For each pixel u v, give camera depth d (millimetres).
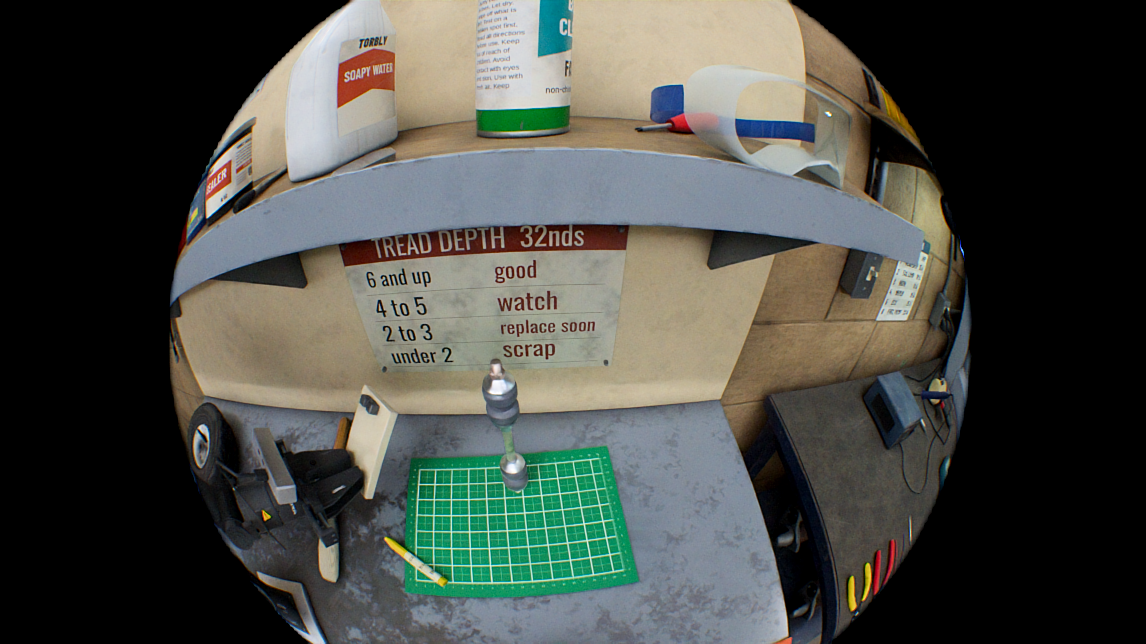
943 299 507
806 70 273
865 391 629
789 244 267
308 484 293
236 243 135
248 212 127
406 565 383
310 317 434
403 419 574
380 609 322
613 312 477
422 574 377
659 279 451
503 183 147
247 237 136
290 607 226
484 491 486
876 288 515
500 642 317
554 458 534
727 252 383
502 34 164
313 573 330
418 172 138
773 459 884
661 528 450
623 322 491
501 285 437
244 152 176
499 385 335
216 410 422
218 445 366
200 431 363
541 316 472
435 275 418
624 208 159
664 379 573
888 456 487
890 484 435
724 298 478
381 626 300
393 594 346
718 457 536
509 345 498
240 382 503
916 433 511
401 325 459
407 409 572
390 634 293
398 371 512
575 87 296
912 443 493
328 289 410
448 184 144
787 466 591
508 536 436
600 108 313
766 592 351
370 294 423
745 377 628
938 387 524
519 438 562
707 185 153
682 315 492
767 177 150
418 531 426
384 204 145
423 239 386
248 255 143
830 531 403
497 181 146
